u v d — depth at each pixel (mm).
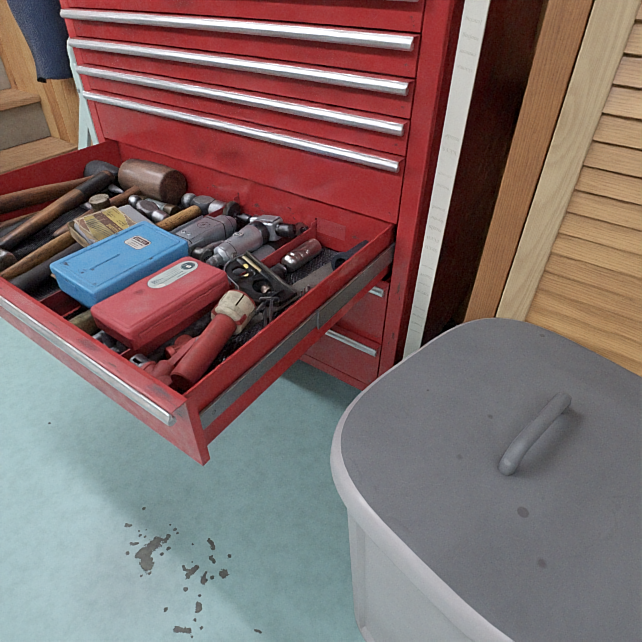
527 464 451
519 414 501
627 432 482
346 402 1158
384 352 895
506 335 608
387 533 403
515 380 542
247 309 609
